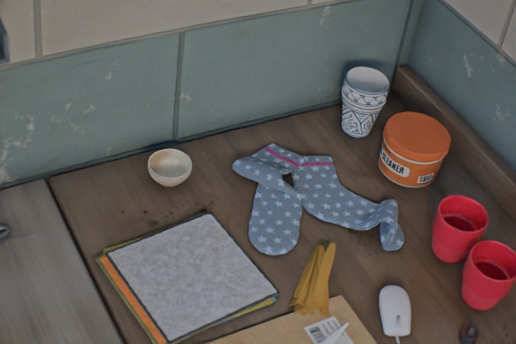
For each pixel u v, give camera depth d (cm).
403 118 136.3
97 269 115.1
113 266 114.6
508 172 132.3
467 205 122.5
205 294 112.9
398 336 112.3
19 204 122.5
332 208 128.7
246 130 141.7
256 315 112.5
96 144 129.1
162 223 123.3
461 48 137.9
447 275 121.9
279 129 142.9
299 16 131.9
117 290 111.8
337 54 142.4
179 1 118.3
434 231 120.3
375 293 117.8
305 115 146.7
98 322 108.3
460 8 135.3
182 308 110.6
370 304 116.1
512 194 131.0
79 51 115.5
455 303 117.8
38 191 125.0
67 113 122.0
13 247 116.0
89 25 113.3
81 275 113.9
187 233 121.0
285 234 123.3
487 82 134.2
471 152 138.1
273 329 110.2
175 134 136.3
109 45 117.4
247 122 142.9
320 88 146.2
